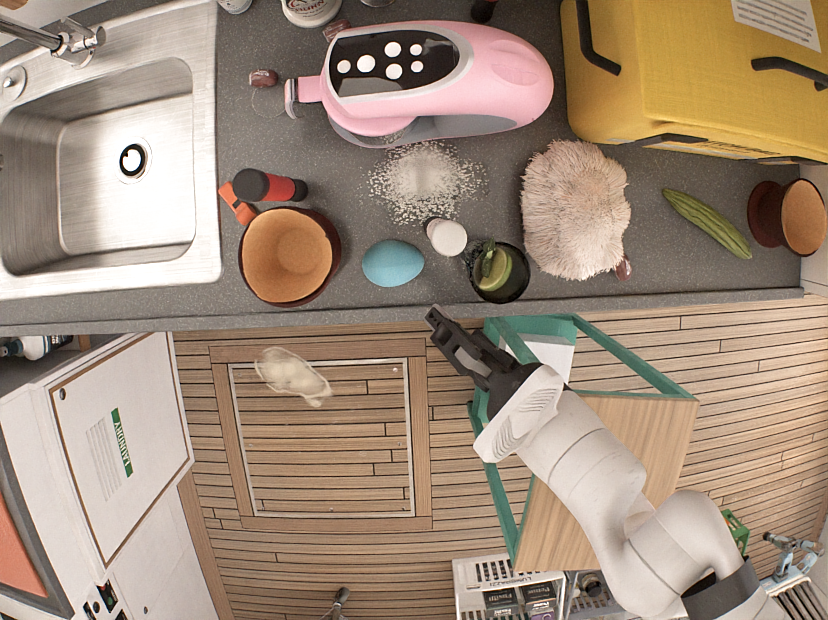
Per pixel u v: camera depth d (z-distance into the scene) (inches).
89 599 41.08
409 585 73.30
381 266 25.67
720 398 68.17
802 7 15.32
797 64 14.57
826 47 15.67
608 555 13.23
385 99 17.12
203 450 68.88
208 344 66.02
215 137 26.48
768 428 69.45
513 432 15.69
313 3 21.57
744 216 27.48
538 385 15.50
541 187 24.38
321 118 26.52
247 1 24.39
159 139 33.64
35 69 25.15
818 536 75.15
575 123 25.45
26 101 25.64
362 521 70.93
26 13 21.56
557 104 26.41
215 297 28.23
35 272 28.64
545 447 16.14
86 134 33.35
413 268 26.15
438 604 74.16
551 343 56.12
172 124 33.46
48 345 40.32
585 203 22.86
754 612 10.03
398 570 72.70
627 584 12.39
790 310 65.78
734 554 11.29
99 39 23.09
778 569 65.40
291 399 67.42
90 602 41.07
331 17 25.07
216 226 27.35
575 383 67.31
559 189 23.46
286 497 70.20
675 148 25.51
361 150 26.86
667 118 16.70
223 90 26.10
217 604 74.59
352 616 74.65
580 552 34.13
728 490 71.39
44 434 36.09
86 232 34.78
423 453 68.92
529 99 18.46
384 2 24.91
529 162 27.01
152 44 25.31
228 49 25.65
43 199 32.32
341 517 70.79
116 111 33.09
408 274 26.16
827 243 24.84
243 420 67.99
